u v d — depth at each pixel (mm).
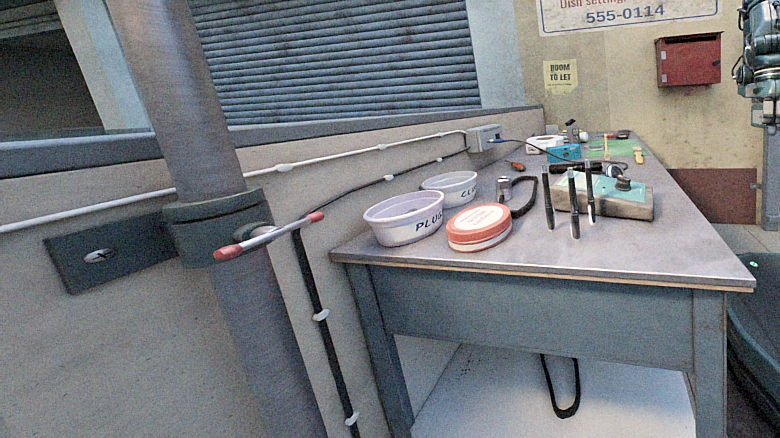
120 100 1959
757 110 576
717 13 1165
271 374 211
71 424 163
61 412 160
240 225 193
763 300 631
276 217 269
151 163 198
